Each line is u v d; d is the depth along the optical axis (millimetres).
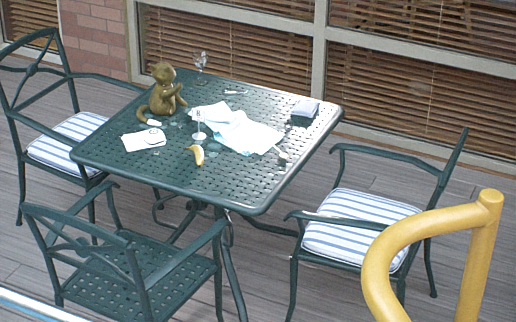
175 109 3836
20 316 3765
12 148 4927
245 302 3855
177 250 3488
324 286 3947
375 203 3678
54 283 3233
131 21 5372
